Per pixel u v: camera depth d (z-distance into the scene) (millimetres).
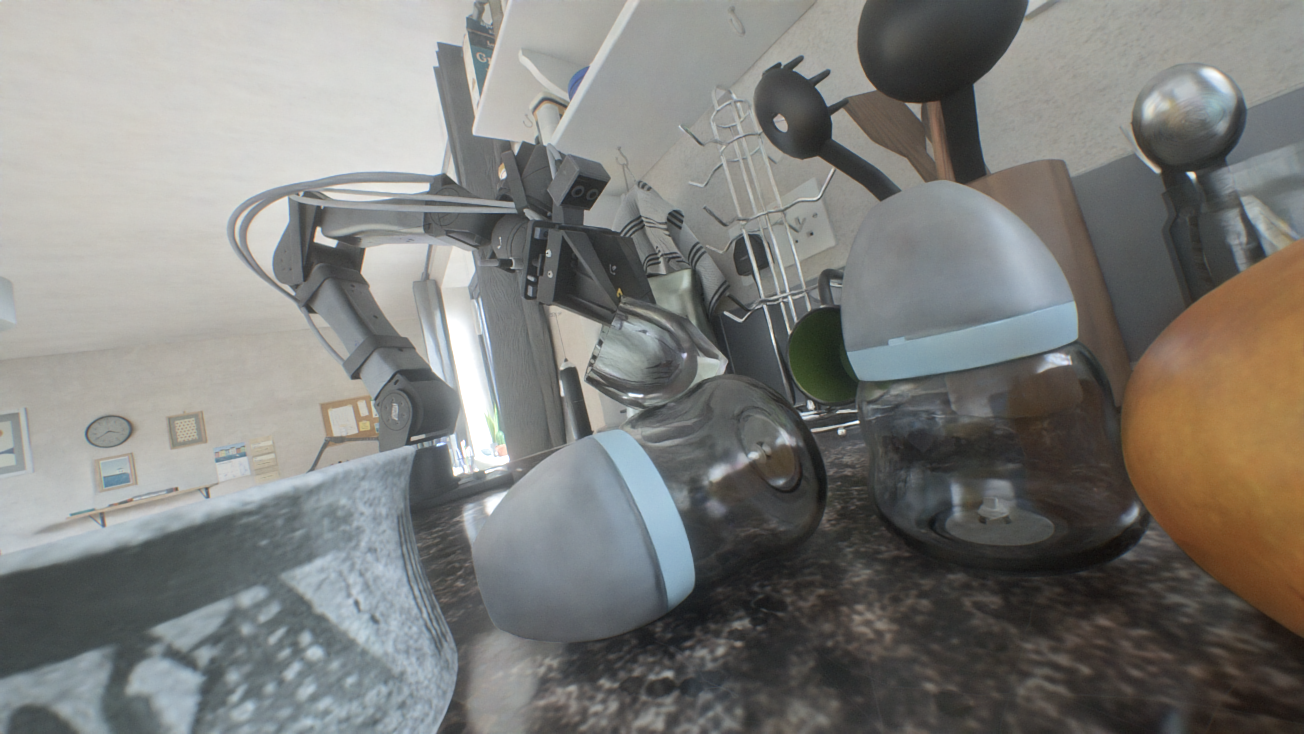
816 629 103
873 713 74
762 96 286
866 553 134
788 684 87
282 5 1006
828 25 403
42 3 822
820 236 449
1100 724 59
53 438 2577
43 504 2489
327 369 3692
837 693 81
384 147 1667
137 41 971
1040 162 206
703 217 607
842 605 110
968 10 163
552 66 726
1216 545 54
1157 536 98
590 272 312
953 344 100
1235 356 51
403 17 1141
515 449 1076
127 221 1615
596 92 472
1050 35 271
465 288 2960
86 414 2700
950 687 75
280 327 3430
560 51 724
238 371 3293
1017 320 94
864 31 194
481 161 1106
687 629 118
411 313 4060
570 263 332
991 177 214
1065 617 83
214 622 57
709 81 498
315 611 69
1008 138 304
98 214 1522
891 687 79
